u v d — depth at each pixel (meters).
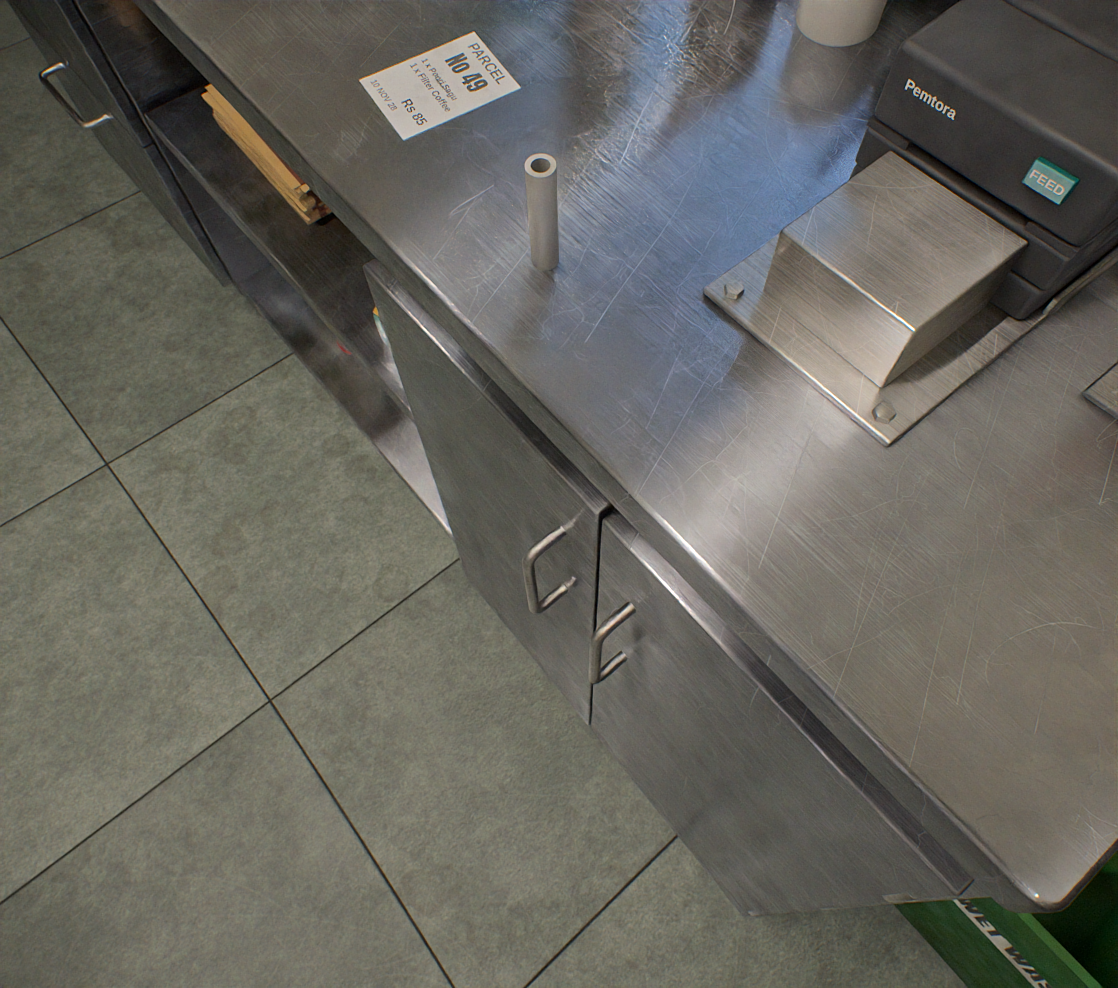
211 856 1.272
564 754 1.324
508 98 0.652
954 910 1.020
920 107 0.504
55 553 1.495
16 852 1.284
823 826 0.589
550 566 0.785
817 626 0.460
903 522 0.487
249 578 1.466
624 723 0.957
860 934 1.213
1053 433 0.512
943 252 0.495
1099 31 0.488
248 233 1.128
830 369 0.528
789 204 0.598
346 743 1.338
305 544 1.493
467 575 1.267
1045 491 0.495
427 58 0.671
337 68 0.668
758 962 1.199
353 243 1.105
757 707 0.549
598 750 1.325
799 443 0.512
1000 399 0.523
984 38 0.489
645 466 0.507
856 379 0.525
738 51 0.669
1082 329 0.544
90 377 1.660
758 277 0.562
